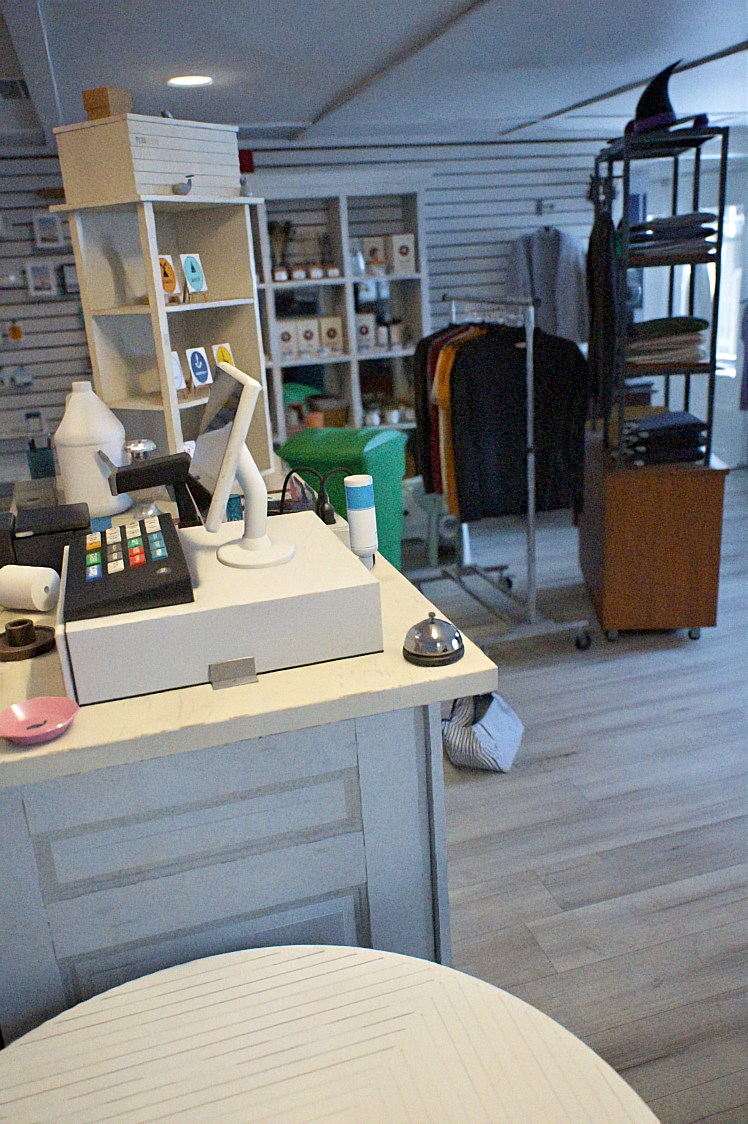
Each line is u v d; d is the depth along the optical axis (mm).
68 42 2561
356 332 4984
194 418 2458
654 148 3550
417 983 1148
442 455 3715
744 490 5973
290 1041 1074
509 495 3529
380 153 4948
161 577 1186
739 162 6207
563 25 2736
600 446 4013
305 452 4198
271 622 1190
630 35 2925
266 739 1189
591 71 3484
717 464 3558
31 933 1170
